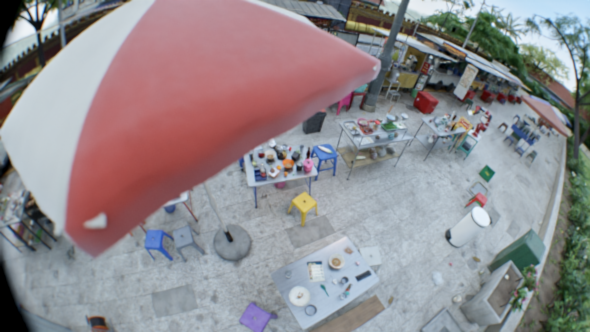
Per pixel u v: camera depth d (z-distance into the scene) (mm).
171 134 258
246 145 395
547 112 5144
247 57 464
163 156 233
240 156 393
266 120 415
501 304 1786
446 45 6840
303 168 2634
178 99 293
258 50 501
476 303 1876
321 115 3845
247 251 2100
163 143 241
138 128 217
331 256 1876
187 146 269
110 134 175
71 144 113
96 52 208
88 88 162
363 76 757
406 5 3650
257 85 433
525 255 2212
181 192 280
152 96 257
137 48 262
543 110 5170
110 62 200
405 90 7149
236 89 392
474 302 1935
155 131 239
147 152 216
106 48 219
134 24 273
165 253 1552
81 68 175
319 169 3134
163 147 239
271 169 2424
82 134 131
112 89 195
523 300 1481
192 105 309
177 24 374
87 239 104
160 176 227
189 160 272
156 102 259
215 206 1561
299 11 3628
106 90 184
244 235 2169
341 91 651
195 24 417
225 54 426
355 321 1665
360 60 747
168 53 319
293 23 666
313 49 637
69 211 83
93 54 203
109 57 206
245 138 382
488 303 1750
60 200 76
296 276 1681
